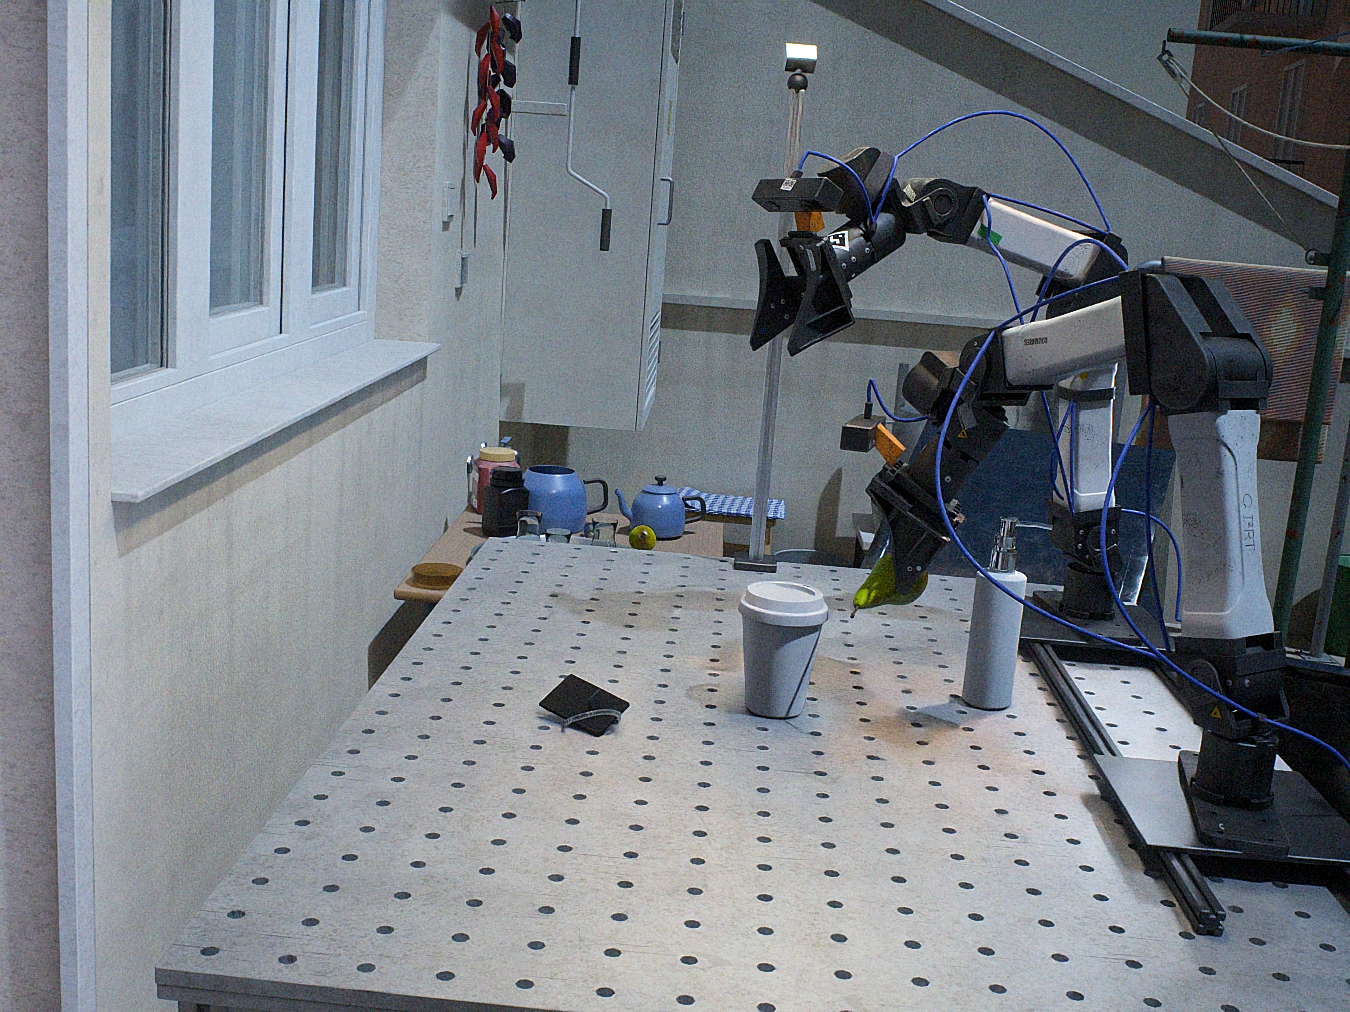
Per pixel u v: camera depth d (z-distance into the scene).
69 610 1.414
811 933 1.039
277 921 0.998
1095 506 1.749
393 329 3.006
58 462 1.384
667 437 4.870
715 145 4.673
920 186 1.616
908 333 4.763
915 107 4.620
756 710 1.470
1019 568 2.744
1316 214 4.628
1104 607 1.785
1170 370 1.238
